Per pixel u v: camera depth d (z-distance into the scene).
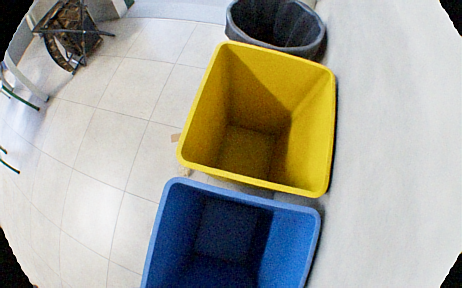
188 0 1.054
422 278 0.074
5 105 0.779
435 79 0.119
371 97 0.253
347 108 0.328
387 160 0.193
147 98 0.831
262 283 0.420
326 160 0.325
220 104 0.555
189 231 0.533
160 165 0.750
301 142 0.480
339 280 0.201
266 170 0.764
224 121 0.714
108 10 0.916
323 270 0.249
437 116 0.119
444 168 0.101
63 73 0.862
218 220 0.700
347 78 0.346
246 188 0.744
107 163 0.736
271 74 0.452
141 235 0.666
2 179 0.608
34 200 0.640
